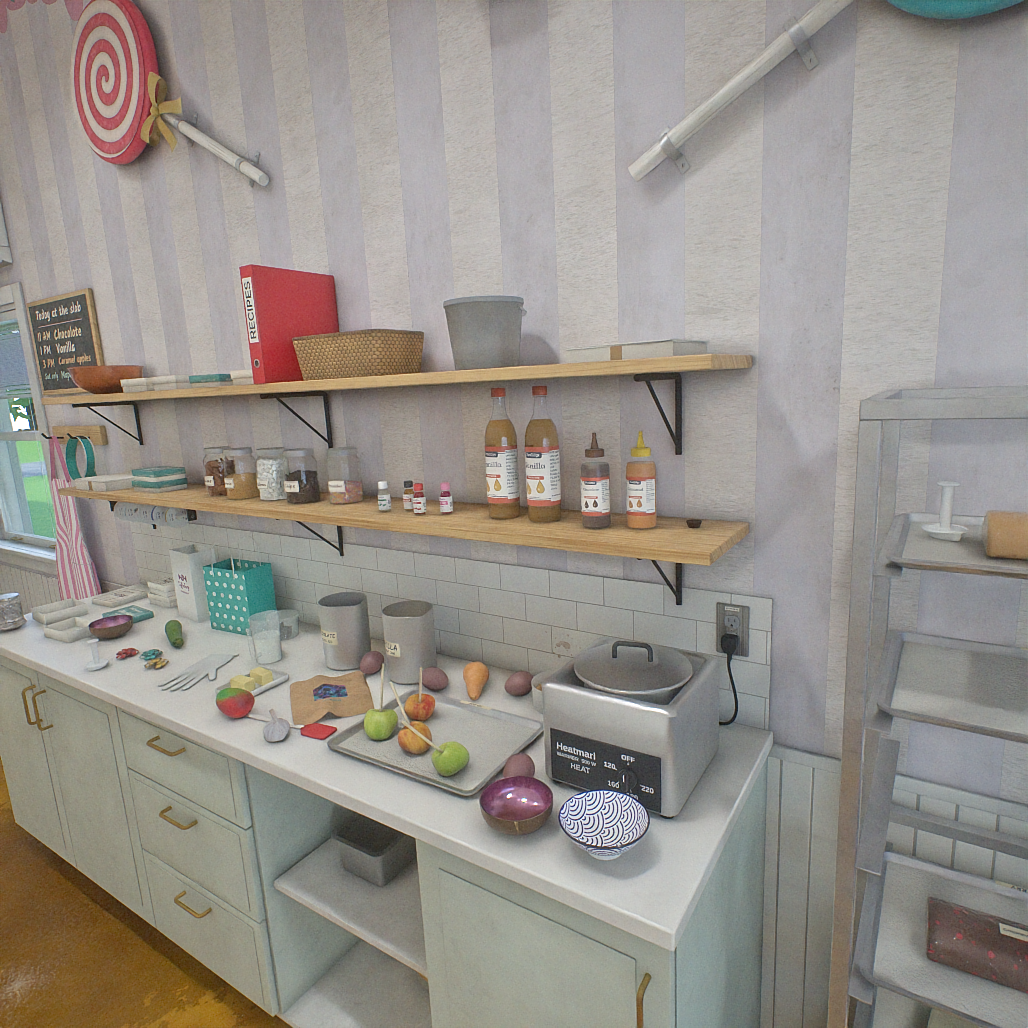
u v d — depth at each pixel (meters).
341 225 1.834
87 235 2.555
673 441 1.397
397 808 1.229
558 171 1.457
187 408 2.410
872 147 1.138
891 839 1.336
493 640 1.810
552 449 1.432
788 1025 1.543
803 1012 1.518
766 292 1.274
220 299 2.186
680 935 0.952
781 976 1.529
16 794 2.424
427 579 1.903
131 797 1.882
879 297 1.174
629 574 1.552
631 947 0.996
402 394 1.830
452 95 1.566
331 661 1.848
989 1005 0.961
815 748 1.391
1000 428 1.116
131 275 2.443
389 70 1.649
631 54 1.326
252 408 2.203
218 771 1.575
